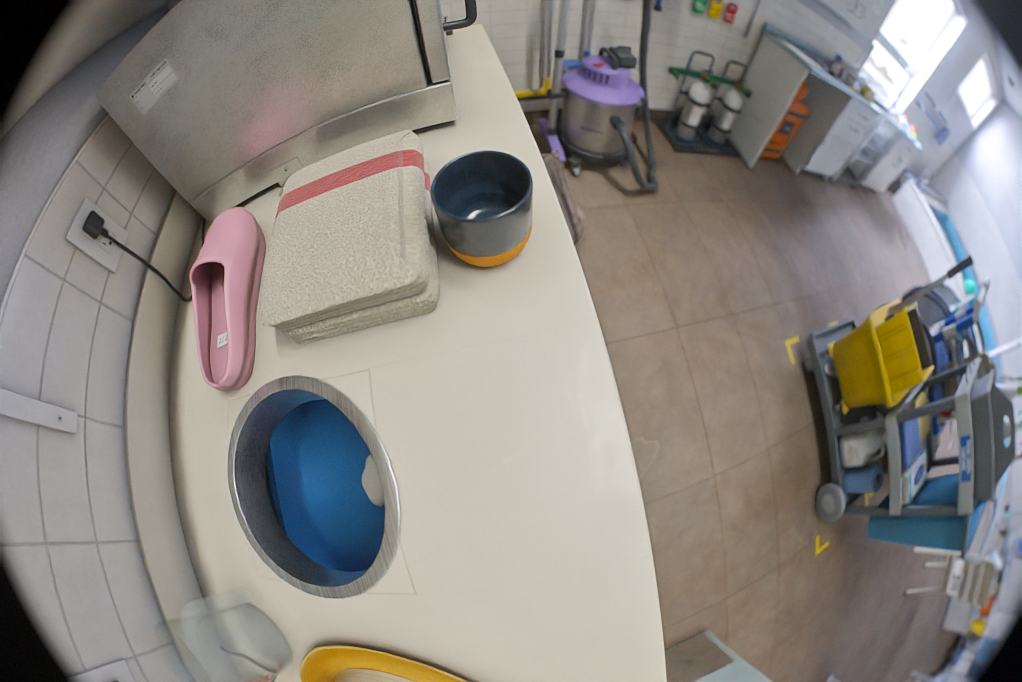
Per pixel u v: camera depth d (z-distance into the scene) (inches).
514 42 42.51
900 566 27.71
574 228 49.14
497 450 10.87
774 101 43.33
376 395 11.40
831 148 49.27
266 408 11.83
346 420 30.69
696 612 35.44
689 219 55.96
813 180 63.41
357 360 11.78
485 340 11.97
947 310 26.62
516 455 10.82
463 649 8.43
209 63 5.29
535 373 11.62
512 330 12.08
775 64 36.47
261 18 5.04
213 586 7.95
